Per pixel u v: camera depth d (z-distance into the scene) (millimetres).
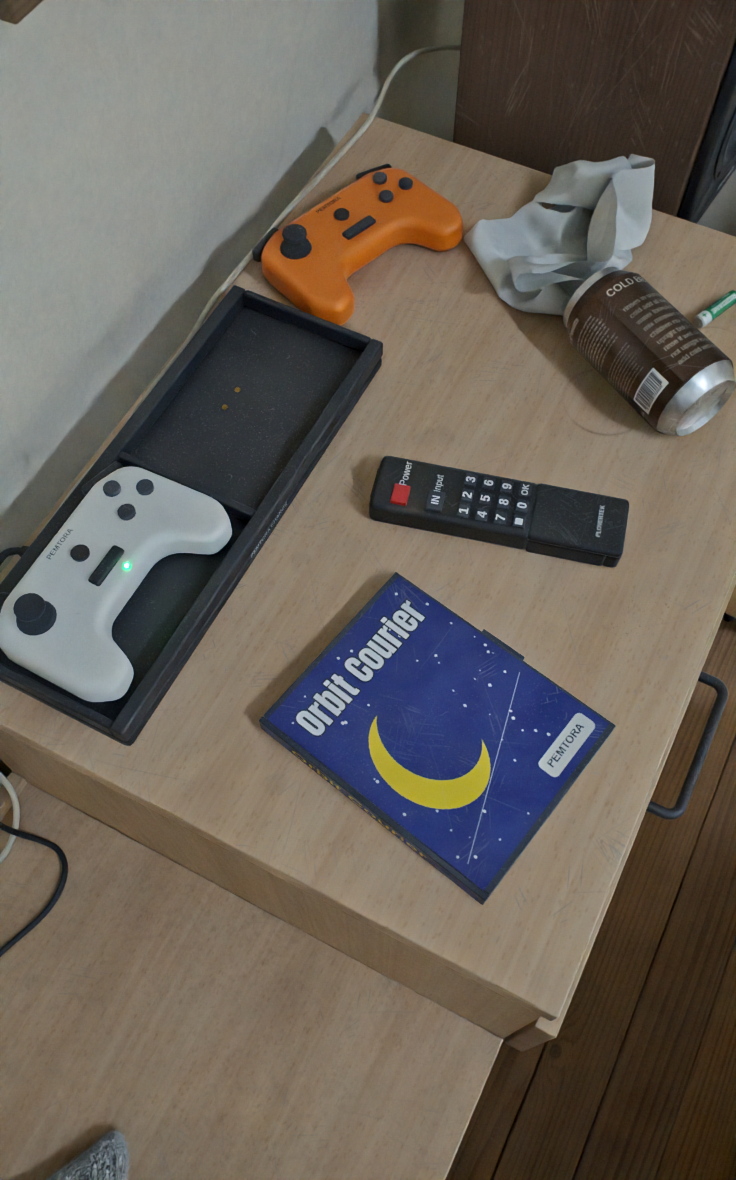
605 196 744
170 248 780
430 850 563
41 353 687
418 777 582
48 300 670
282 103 844
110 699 596
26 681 599
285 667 631
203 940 746
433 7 1047
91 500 642
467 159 847
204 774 598
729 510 683
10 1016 723
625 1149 1138
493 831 567
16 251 622
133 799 610
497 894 565
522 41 831
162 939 747
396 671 613
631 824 583
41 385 702
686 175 841
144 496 643
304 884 569
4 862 774
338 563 665
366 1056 709
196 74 716
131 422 688
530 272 722
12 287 632
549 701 604
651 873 1282
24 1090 700
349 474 699
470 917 559
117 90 645
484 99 896
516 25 823
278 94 832
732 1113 1155
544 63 835
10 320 644
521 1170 1129
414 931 556
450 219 775
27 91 574
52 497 775
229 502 657
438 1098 697
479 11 832
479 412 723
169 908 757
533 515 658
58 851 772
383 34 965
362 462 703
